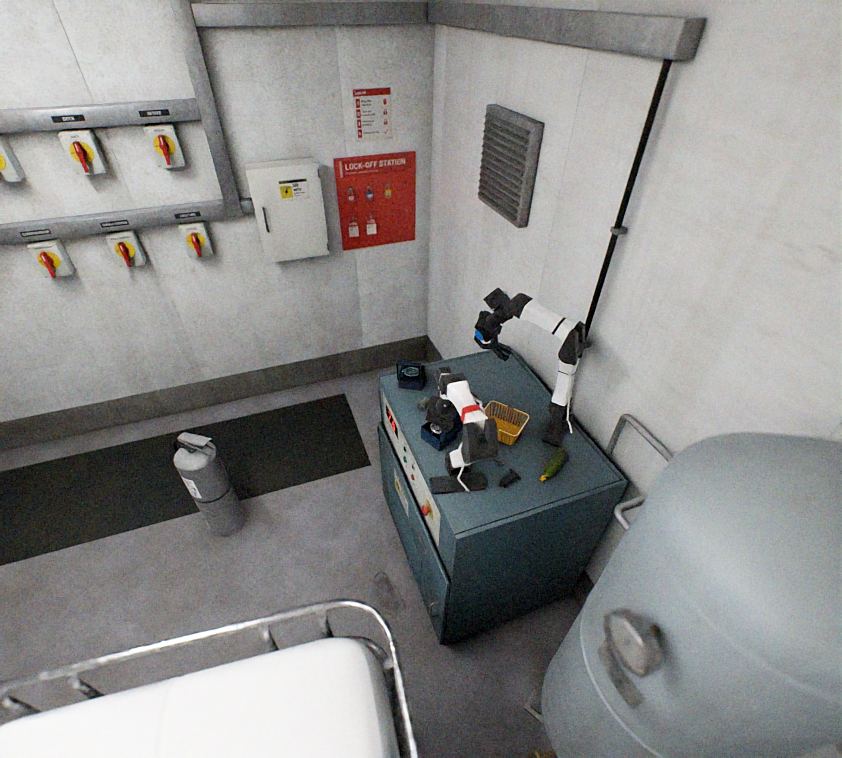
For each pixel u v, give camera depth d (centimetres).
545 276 195.1
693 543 76.8
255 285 293.5
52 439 313.8
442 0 224.7
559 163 170.3
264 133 242.4
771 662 68.7
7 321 258.1
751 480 76.2
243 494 280.4
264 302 302.9
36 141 213.8
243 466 297.0
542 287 199.1
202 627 222.7
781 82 97.5
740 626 70.2
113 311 274.1
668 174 128.1
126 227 241.9
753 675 72.4
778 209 103.6
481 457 130.0
